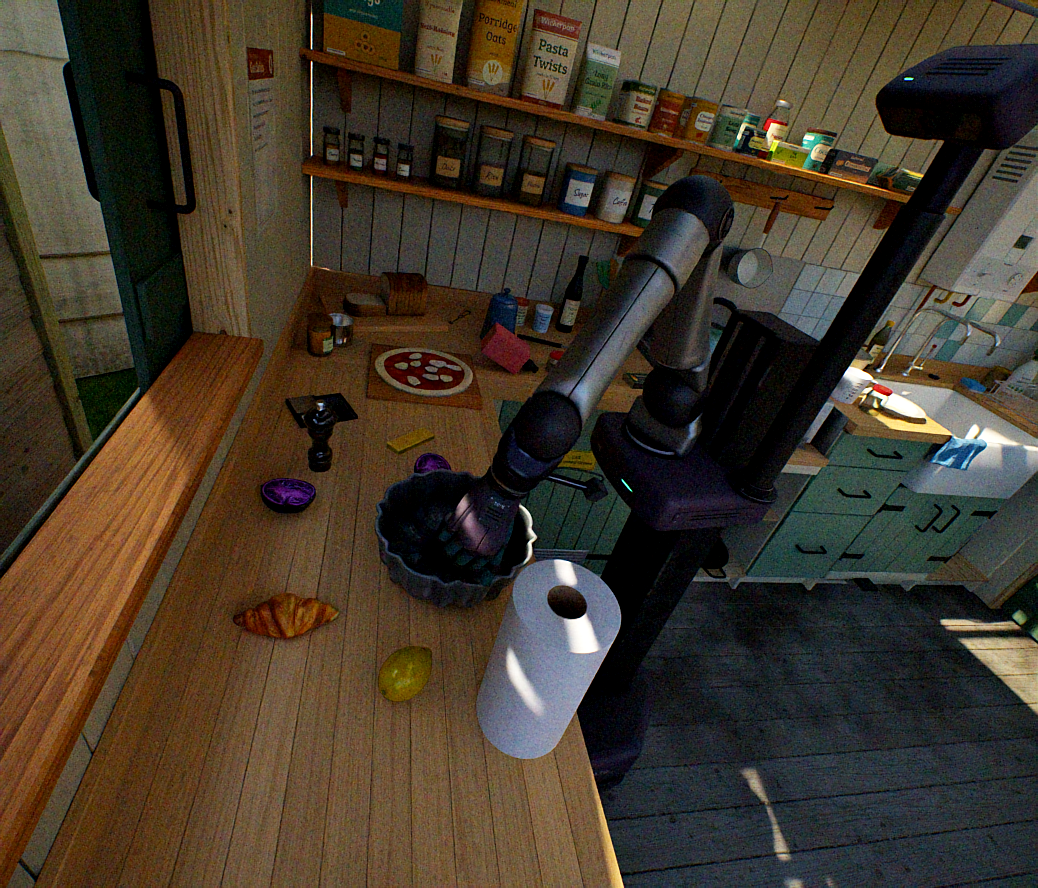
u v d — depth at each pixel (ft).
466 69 4.671
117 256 2.359
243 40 2.682
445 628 2.564
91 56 1.990
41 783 1.247
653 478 2.964
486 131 4.835
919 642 7.339
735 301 6.797
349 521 3.018
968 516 7.162
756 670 6.371
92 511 1.908
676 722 5.597
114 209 2.254
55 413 5.652
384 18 4.299
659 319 2.665
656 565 3.857
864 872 4.762
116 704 1.819
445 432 3.969
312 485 3.038
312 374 4.268
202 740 1.956
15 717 1.335
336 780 1.938
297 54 4.085
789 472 6.096
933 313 7.379
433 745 2.108
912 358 7.533
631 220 5.607
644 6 4.849
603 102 4.823
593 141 5.450
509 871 1.818
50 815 1.475
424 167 5.356
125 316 2.516
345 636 2.421
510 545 3.010
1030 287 7.046
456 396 4.359
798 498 6.440
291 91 3.970
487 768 2.078
